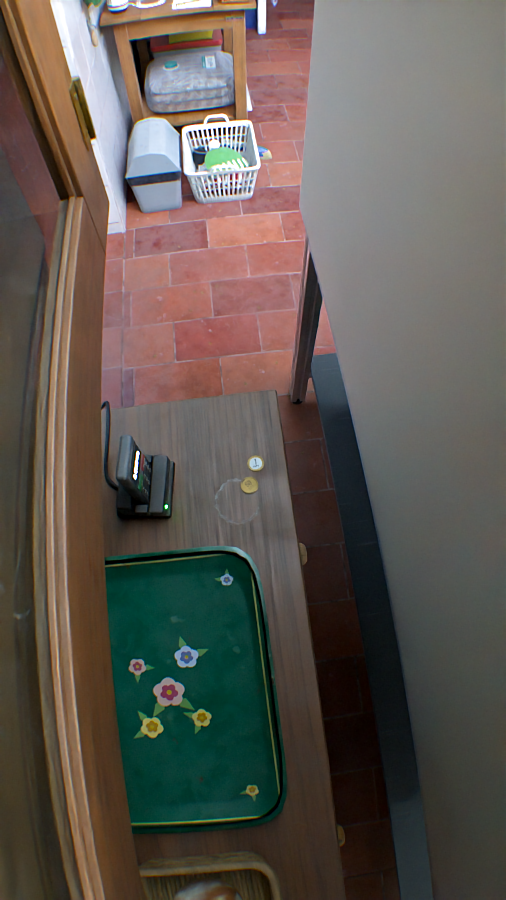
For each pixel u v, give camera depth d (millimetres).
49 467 217
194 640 616
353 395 760
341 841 598
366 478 775
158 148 1704
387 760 1122
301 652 613
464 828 444
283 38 2588
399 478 591
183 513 673
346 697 1392
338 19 468
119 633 618
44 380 237
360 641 1447
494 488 358
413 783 1099
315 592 1497
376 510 716
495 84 242
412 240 434
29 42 177
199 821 526
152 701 590
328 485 1609
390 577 682
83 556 232
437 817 534
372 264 564
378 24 372
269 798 541
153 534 663
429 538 512
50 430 223
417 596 571
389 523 657
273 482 687
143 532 664
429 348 444
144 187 1846
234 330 1799
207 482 687
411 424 524
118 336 1795
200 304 1839
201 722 582
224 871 509
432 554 508
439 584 495
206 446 705
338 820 1265
